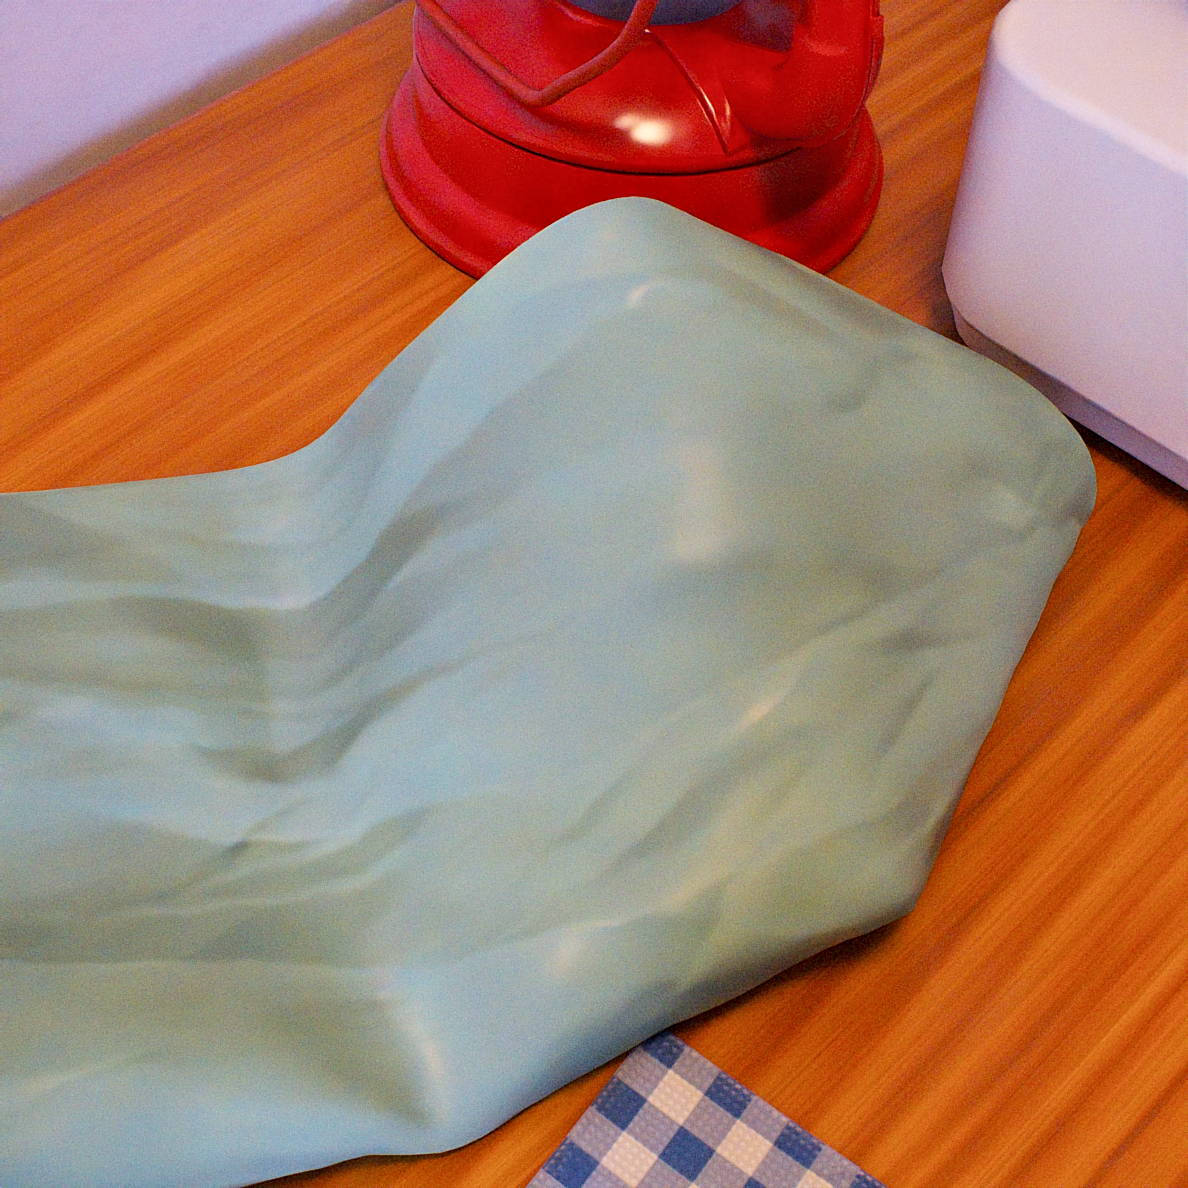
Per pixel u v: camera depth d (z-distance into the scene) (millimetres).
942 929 352
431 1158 320
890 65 507
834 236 453
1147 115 378
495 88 429
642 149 422
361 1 531
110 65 479
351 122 481
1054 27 394
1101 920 354
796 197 443
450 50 437
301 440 415
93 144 489
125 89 487
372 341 434
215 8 494
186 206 459
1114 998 344
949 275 429
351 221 458
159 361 428
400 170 457
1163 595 402
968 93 501
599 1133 323
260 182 465
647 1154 322
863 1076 333
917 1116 329
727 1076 331
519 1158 321
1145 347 397
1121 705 384
